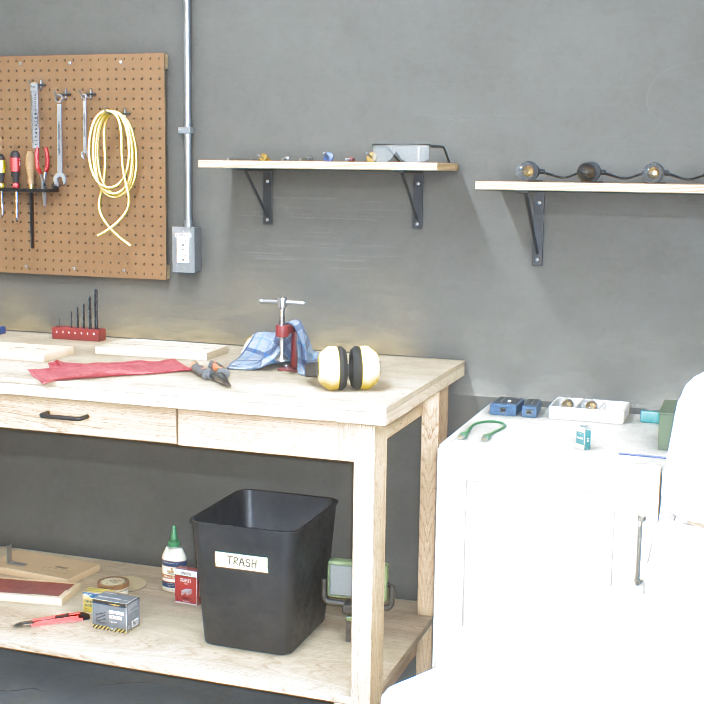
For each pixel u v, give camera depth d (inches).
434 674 69.65
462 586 98.09
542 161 111.73
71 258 128.50
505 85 111.89
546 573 95.68
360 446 95.72
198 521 107.18
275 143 120.14
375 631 98.79
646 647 77.00
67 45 126.27
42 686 124.82
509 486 95.85
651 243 109.52
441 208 115.49
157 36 122.75
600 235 110.92
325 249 119.95
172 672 104.39
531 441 99.45
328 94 117.63
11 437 135.35
